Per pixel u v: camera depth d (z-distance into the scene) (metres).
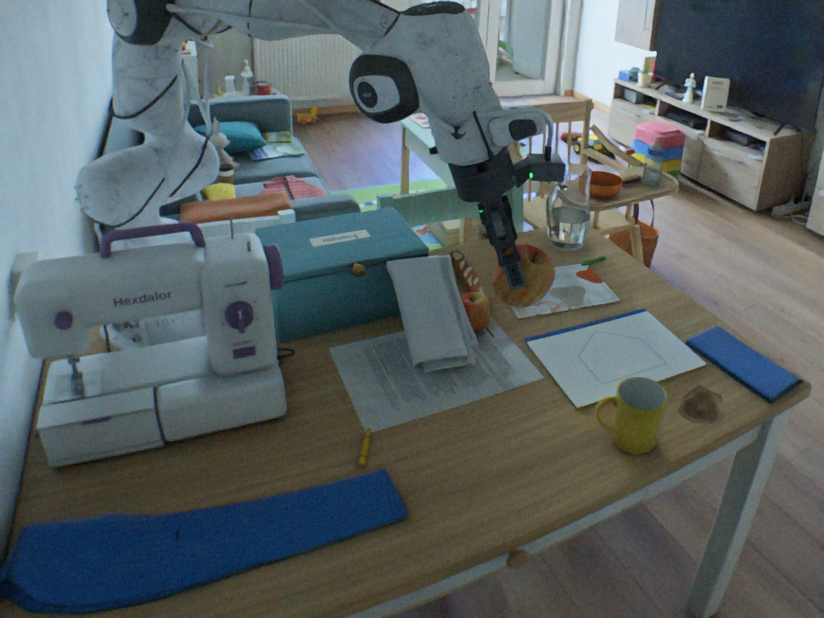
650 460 0.919
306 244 1.194
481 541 0.756
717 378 1.124
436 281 1.172
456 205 1.645
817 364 2.330
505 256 0.709
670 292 1.415
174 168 0.971
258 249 0.909
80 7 1.762
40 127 1.161
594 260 1.512
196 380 0.869
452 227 2.984
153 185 0.938
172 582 0.618
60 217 1.270
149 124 0.907
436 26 0.658
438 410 0.991
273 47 4.507
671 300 1.382
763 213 3.760
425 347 1.054
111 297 0.773
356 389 1.016
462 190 0.722
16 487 0.697
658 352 1.185
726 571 1.254
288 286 1.087
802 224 3.625
